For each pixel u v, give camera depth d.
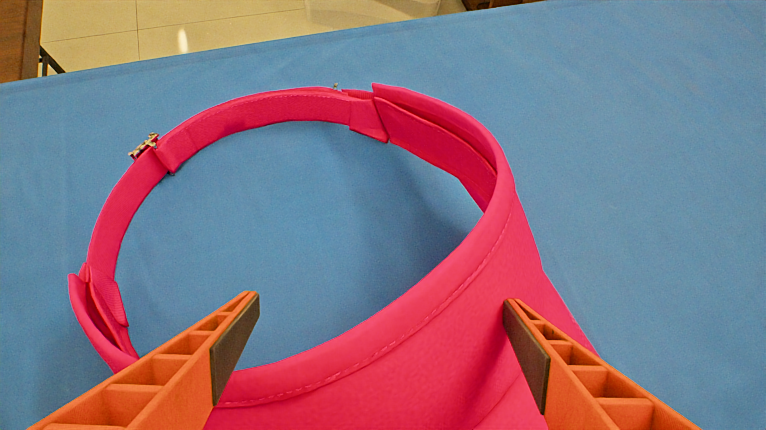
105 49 1.506
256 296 0.160
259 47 0.330
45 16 1.554
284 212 0.272
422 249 0.268
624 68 0.350
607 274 0.270
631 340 0.253
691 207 0.296
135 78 0.309
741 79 0.355
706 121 0.332
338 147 0.296
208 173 0.280
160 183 0.275
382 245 0.268
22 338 0.229
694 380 0.245
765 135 0.330
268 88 0.314
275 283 0.252
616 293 0.265
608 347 0.250
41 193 0.266
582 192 0.295
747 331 0.260
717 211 0.297
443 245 0.271
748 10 0.396
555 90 0.333
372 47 0.339
